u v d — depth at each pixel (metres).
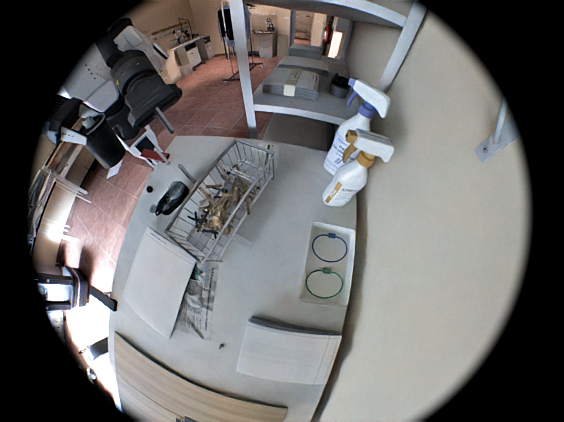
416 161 0.208
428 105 0.158
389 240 0.267
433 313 0.114
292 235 0.370
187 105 1.967
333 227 0.366
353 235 0.357
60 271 0.792
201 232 0.341
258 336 0.258
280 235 0.369
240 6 0.143
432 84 0.133
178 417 0.137
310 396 0.215
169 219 0.375
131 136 0.469
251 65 2.632
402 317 0.165
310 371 0.226
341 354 0.282
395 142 0.278
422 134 0.187
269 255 0.352
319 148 0.699
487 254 0.065
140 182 1.404
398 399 0.077
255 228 0.374
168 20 1.278
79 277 0.779
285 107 0.438
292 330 0.270
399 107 0.249
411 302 0.161
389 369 0.131
